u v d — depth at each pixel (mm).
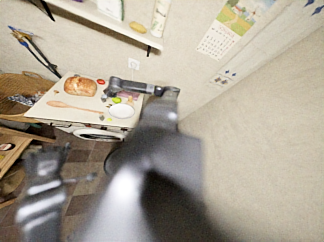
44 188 240
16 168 846
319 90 479
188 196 66
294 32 534
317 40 517
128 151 137
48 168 273
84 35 557
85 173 1056
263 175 605
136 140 149
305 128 494
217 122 1024
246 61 696
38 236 206
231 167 795
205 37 562
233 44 596
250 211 627
